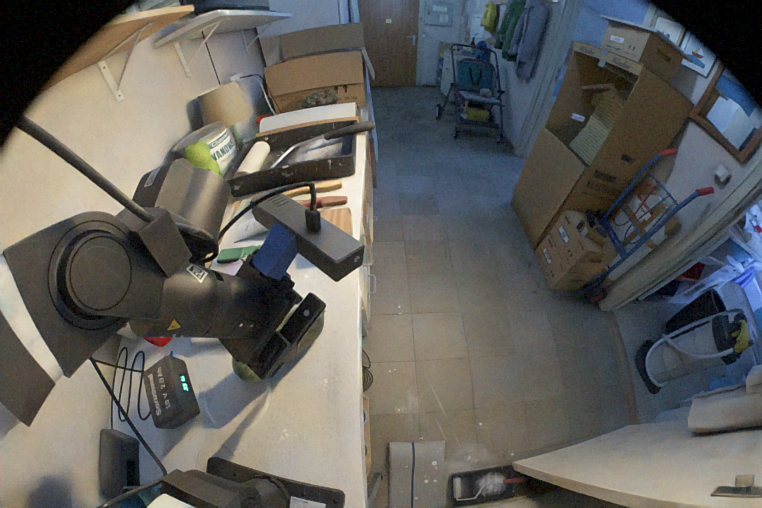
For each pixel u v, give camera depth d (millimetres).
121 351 325
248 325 187
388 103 2387
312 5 340
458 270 1322
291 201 191
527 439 1004
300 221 181
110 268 58
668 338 915
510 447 994
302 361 326
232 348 210
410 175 1649
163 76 213
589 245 916
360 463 280
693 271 926
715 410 330
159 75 199
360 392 324
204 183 115
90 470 200
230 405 302
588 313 1235
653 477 335
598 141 747
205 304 136
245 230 402
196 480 149
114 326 67
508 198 1574
